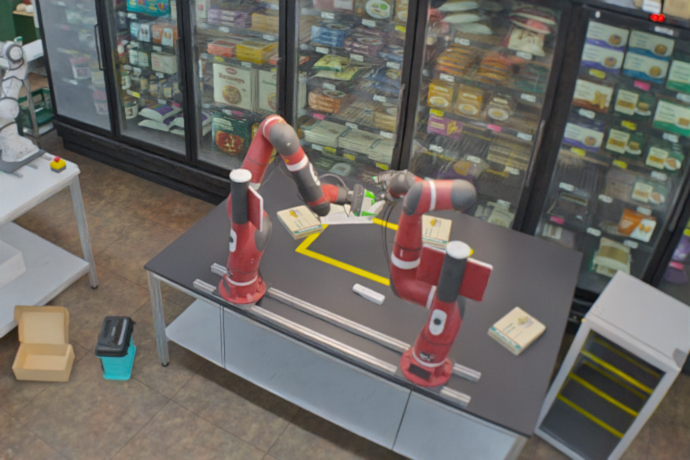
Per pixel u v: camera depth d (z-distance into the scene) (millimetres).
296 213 3161
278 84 3582
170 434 2894
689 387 2738
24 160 3488
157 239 4313
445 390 2117
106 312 3685
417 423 2591
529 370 2175
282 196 3369
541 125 2701
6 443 2846
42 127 5439
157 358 3346
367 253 2899
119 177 5076
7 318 3330
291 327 2466
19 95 6748
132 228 4441
